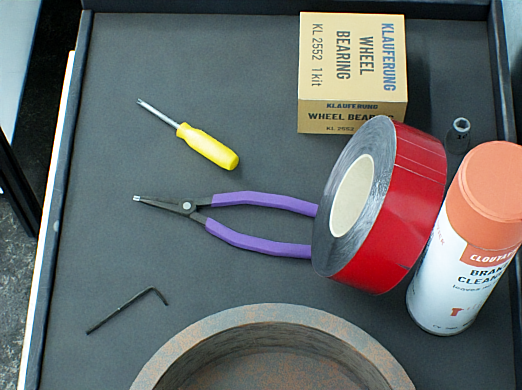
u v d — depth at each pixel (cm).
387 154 76.5
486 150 64.7
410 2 97.4
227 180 91.3
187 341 73.6
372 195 76.3
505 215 62.6
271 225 89.1
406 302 84.9
